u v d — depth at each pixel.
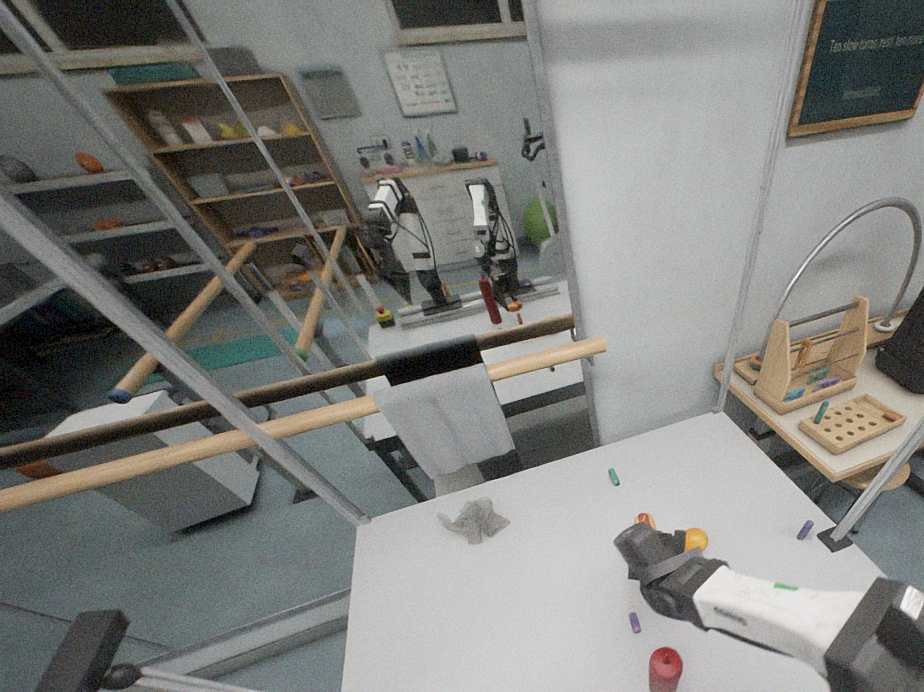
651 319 1.068
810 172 0.938
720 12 0.668
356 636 0.758
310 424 0.797
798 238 1.062
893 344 1.141
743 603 0.332
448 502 0.984
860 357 1.092
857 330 1.066
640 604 0.765
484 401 0.914
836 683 0.242
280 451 0.735
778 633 0.304
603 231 0.853
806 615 0.279
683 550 0.608
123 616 0.371
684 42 0.678
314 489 0.823
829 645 0.249
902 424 1.044
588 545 0.868
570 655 0.708
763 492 0.939
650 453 1.059
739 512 0.903
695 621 0.411
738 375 1.253
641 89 0.702
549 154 0.703
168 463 0.746
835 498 1.862
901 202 0.974
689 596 0.383
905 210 1.002
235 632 1.309
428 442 0.937
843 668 0.227
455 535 0.911
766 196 0.725
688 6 0.647
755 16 0.689
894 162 1.007
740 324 0.932
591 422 1.241
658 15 0.641
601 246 0.875
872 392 1.147
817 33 0.730
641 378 1.212
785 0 0.689
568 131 0.705
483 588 0.812
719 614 0.369
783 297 1.056
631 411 1.303
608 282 0.943
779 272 1.121
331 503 0.866
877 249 1.202
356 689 0.691
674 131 0.768
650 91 0.709
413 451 0.935
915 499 1.827
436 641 0.741
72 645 0.333
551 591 0.797
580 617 0.755
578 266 0.887
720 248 0.993
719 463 1.016
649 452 1.061
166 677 0.389
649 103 0.721
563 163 0.736
